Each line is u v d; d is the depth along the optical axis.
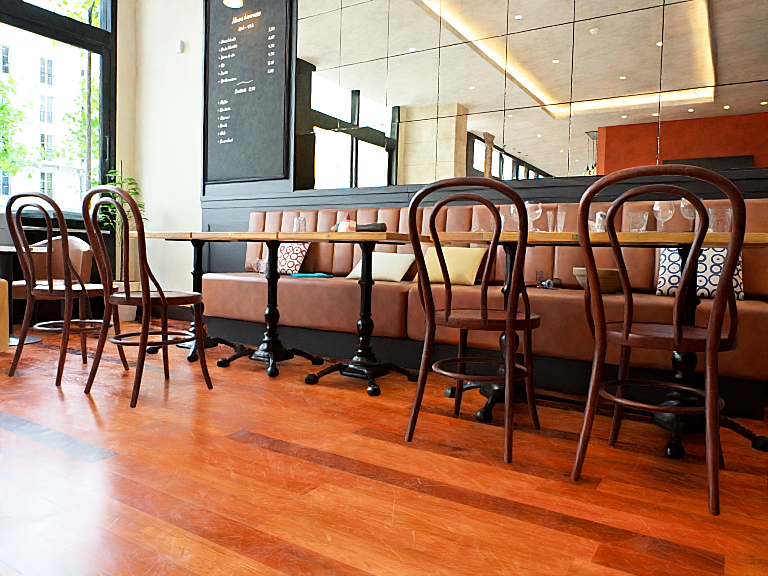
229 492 1.549
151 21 5.369
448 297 1.962
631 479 1.712
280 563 1.201
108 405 2.368
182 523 1.365
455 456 1.876
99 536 1.290
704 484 1.685
